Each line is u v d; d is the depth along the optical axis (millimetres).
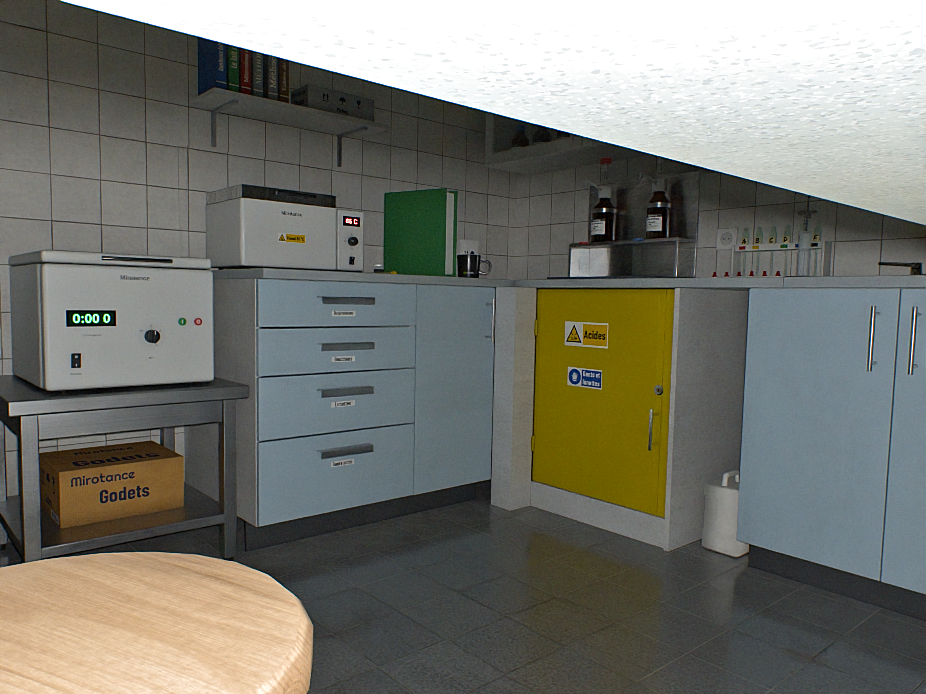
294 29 134
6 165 2214
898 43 135
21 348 2034
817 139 214
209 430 2448
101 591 469
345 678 1514
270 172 2782
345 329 2325
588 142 2912
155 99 2488
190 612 441
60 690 352
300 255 2352
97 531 1941
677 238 2482
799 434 1988
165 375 1986
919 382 1759
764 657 1641
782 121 194
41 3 2243
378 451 2448
